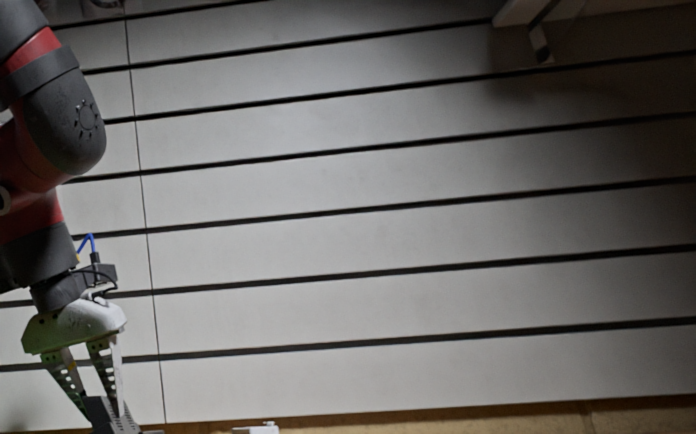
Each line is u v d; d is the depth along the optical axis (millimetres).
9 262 675
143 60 1063
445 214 916
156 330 951
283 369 888
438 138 954
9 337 961
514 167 920
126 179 1006
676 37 939
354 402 862
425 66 985
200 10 1075
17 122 566
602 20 963
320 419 882
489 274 883
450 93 967
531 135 930
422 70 984
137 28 1083
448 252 900
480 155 933
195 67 1045
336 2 1040
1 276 700
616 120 930
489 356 853
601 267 864
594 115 924
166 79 1047
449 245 902
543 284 869
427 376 858
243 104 1027
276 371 889
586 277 863
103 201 1001
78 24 1119
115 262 970
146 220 982
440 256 900
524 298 867
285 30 1039
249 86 1020
